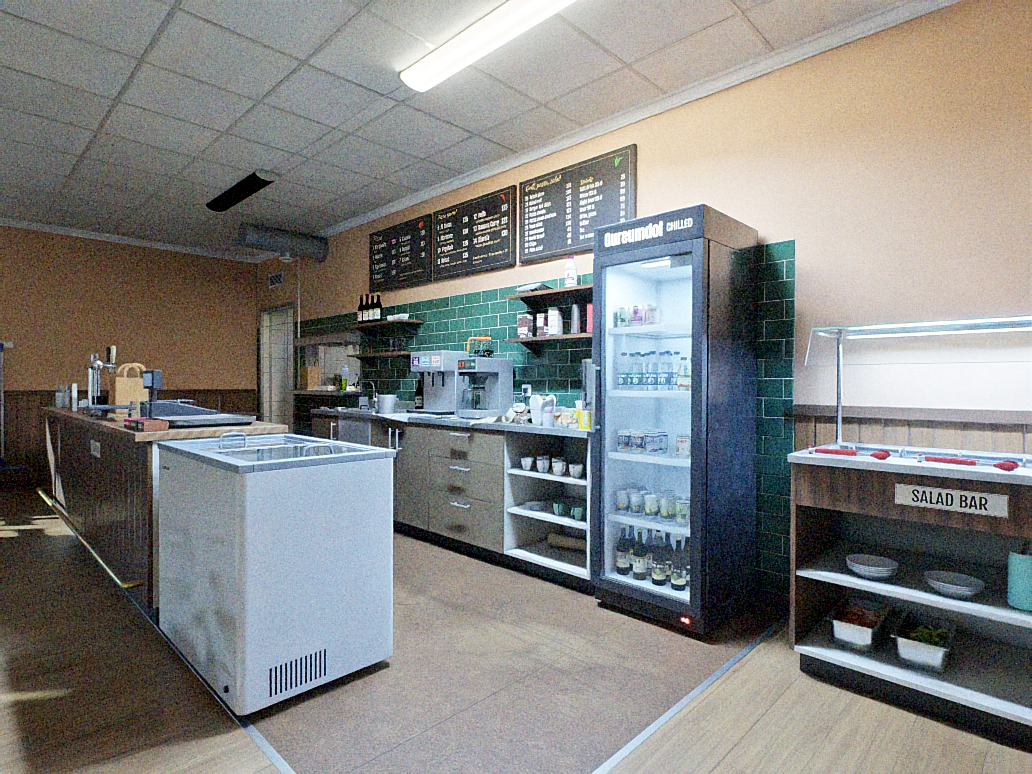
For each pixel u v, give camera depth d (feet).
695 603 8.198
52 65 9.785
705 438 8.205
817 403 9.013
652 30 8.749
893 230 8.280
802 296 9.161
